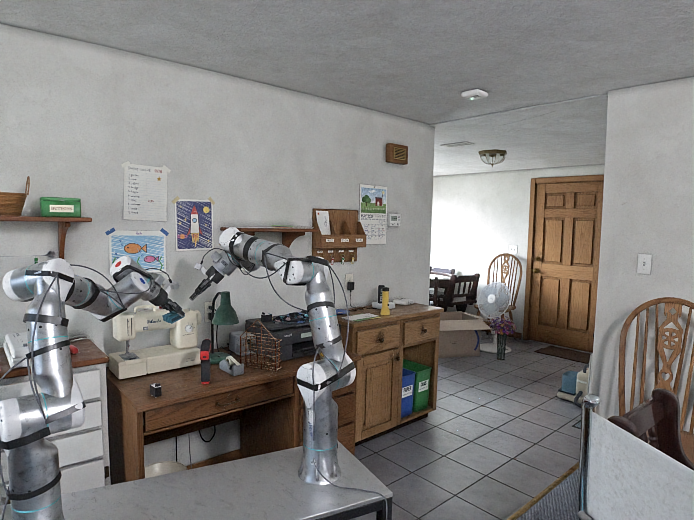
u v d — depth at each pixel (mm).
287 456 1782
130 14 1799
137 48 2168
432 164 3806
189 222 2483
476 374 4528
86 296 1541
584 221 5353
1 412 1157
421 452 2942
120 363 2032
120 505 1432
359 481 1617
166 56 2276
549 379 4403
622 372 2447
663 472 634
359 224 3261
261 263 1776
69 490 1799
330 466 1614
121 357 2098
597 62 2212
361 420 2892
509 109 3184
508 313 6133
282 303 2924
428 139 3750
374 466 2759
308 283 1718
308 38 2032
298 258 1671
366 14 1782
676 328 2453
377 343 2935
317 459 1599
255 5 1721
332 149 3099
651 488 656
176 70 2374
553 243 5645
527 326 5916
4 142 1912
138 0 1681
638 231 2581
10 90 1910
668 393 1736
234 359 2198
